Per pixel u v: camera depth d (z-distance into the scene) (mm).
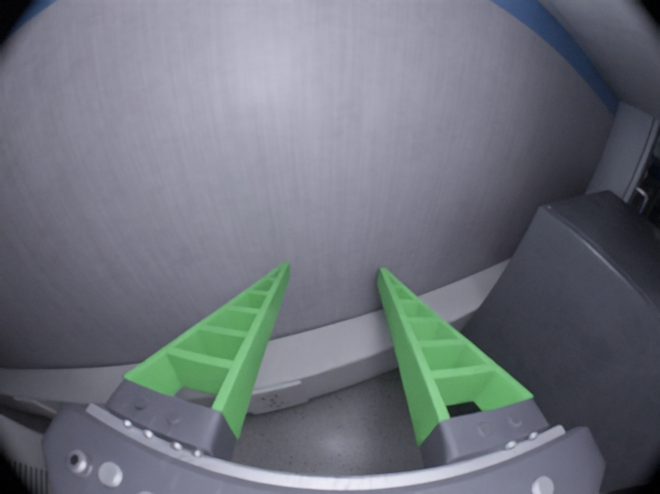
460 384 67
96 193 83
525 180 204
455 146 147
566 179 247
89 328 130
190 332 75
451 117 130
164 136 85
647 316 56
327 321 233
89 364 156
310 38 80
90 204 84
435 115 126
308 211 143
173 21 54
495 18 85
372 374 257
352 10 75
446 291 267
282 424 309
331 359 204
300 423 312
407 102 116
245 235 138
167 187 101
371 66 97
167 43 59
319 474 248
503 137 155
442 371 67
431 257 225
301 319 216
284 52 82
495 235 251
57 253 86
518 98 132
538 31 92
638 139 164
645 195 191
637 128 158
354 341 219
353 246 176
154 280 132
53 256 85
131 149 81
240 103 91
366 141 125
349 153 127
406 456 266
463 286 272
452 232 211
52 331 112
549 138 175
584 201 160
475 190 184
